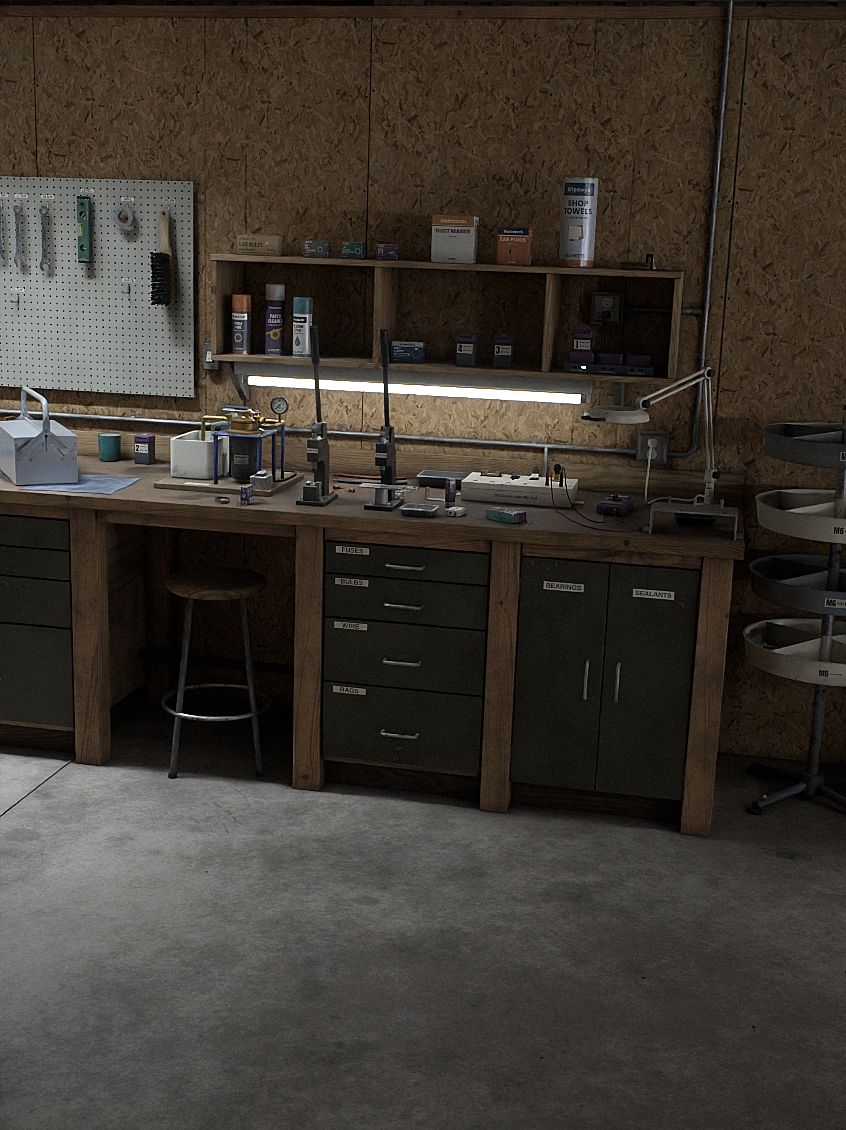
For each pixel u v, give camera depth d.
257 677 5.223
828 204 4.440
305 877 3.856
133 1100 2.845
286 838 4.100
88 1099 2.843
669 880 3.915
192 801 4.342
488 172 4.640
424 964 3.417
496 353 4.551
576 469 4.776
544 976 3.380
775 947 3.560
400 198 4.720
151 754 4.718
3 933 3.495
